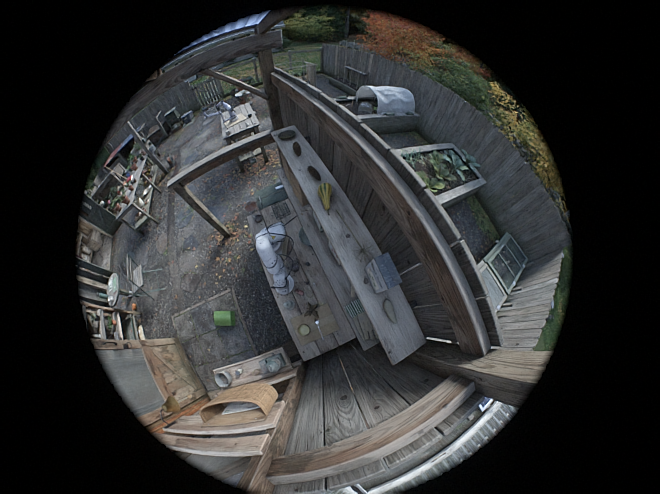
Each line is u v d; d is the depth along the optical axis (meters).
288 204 1.483
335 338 1.241
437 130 2.730
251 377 0.953
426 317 0.531
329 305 1.219
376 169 0.421
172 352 1.494
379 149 0.415
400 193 0.379
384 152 0.403
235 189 2.601
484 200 2.499
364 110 2.847
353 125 0.456
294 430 0.401
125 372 0.637
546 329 1.639
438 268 0.353
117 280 1.338
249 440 0.272
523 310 1.127
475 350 0.277
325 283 1.269
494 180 2.074
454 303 0.329
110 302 1.217
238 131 1.974
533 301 1.050
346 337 1.146
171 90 2.620
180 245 2.269
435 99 2.240
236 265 2.183
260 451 0.224
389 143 3.044
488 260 1.832
